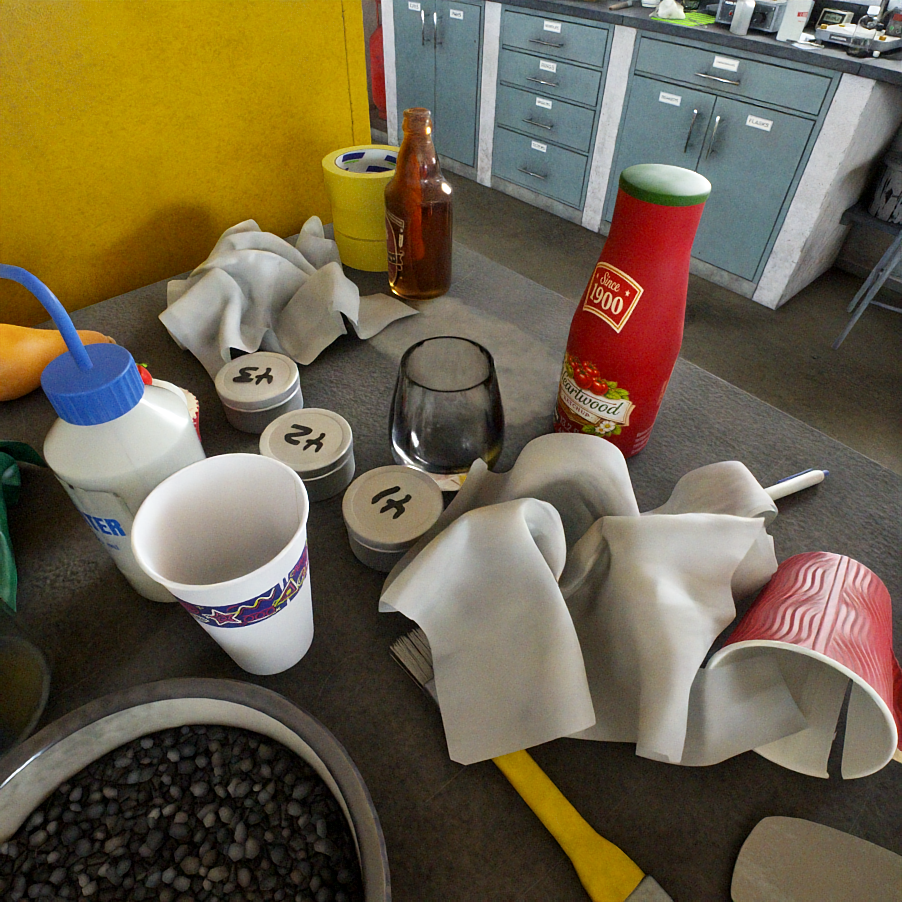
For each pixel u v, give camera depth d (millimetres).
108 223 626
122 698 272
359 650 350
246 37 618
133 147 603
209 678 280
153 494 279
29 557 390
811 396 1906
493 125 2877
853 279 2494
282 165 727
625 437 443
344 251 675
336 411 503
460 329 596
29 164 548
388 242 601
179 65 590
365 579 385
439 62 2928
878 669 268
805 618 286
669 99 2186
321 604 372
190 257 710
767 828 281
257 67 643
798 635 276
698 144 2191
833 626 279
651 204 334
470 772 303
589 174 2614
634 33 2166
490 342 581
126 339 572
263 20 620
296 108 700
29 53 502
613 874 263
